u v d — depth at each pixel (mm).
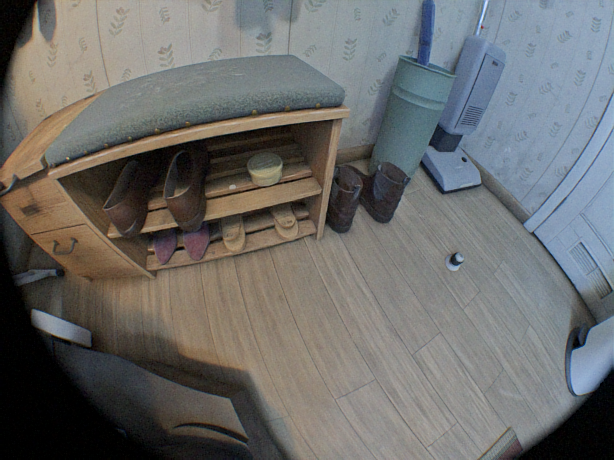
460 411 168
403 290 467
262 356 293
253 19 383
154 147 187
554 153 524
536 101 561
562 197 492
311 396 235
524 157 672
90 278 228
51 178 87
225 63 352
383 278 494
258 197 381
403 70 539
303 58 515
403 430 157
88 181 186
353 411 209
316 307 413
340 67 583
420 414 188
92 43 173
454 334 355
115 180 285
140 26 241
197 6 294
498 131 782
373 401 230
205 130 214
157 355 199
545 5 343
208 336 293
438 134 882
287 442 128
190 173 375
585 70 299
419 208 716
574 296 335
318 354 320
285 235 484
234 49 412
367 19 504
